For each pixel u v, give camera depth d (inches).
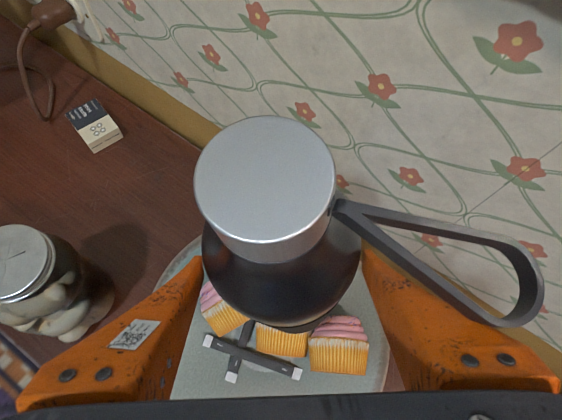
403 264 4.81
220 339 16.56
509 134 9.23
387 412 3.35
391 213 4.80
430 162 11.60
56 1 17.35
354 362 13.95
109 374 4.11
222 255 6.55
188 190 19.99
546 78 7.74
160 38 15.70
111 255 18.28
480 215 12.04
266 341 15.07
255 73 13.57
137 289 17.70
